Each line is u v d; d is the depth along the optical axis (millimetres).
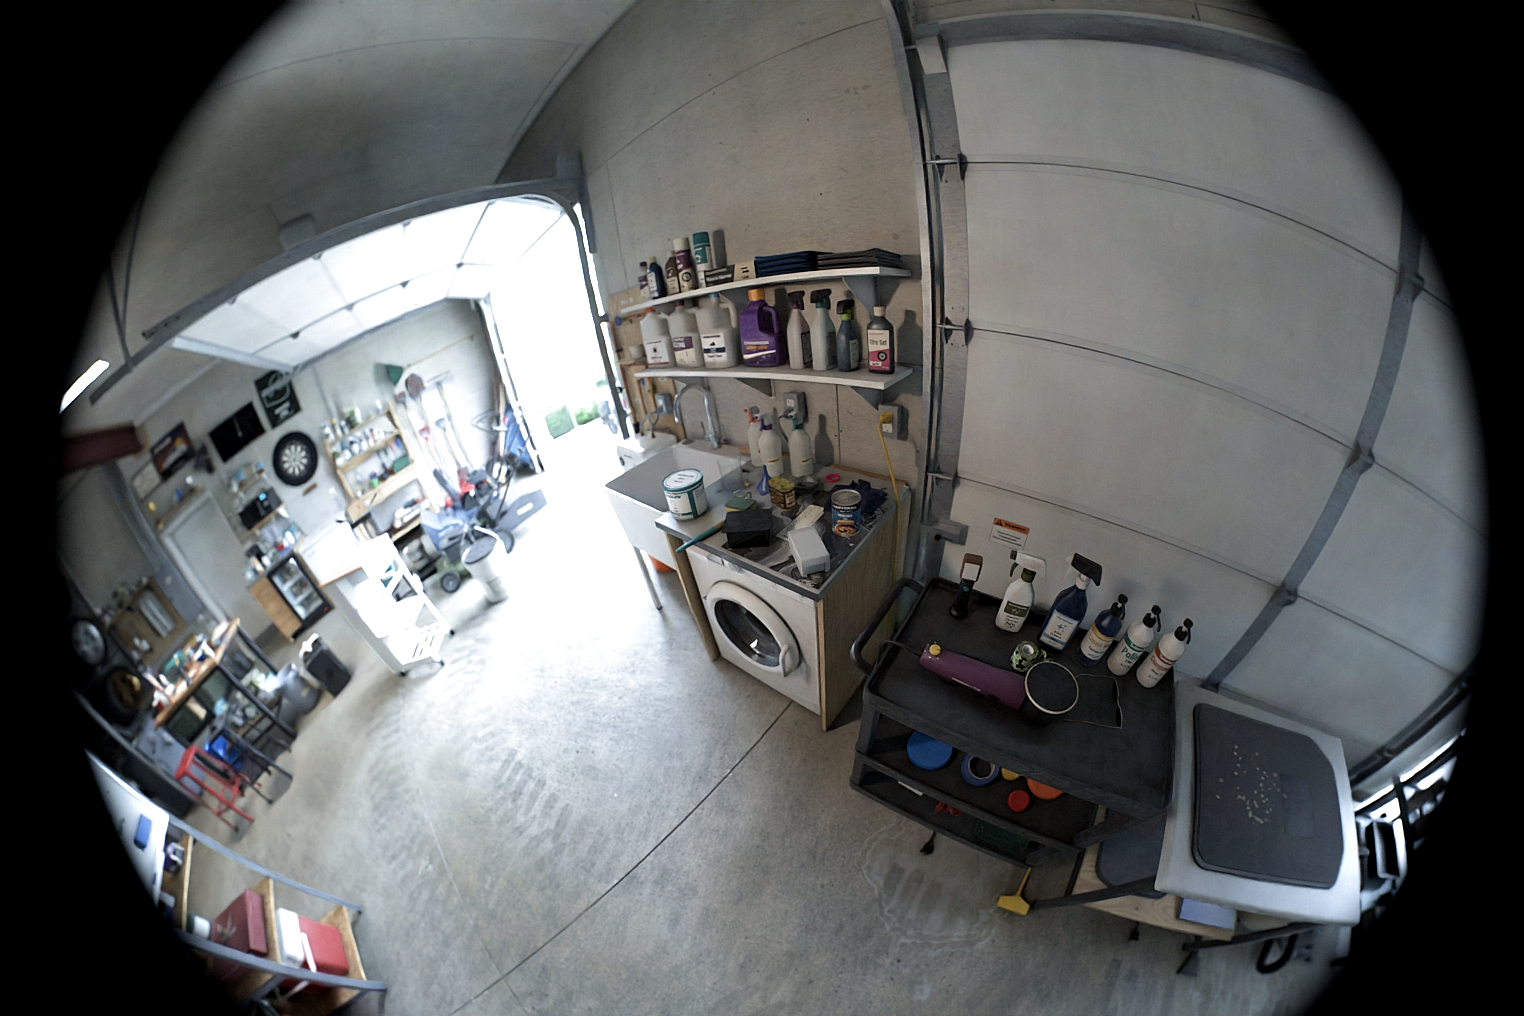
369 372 2642
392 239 976
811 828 1147
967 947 654
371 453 2945
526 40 563
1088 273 593
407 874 773
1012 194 594
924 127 622
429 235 1193
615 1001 570
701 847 1112
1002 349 865
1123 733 528
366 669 1826
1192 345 486
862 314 1124
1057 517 994
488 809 1164
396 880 724
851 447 1457
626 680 1807
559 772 1369
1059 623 713
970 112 501
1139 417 681
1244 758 354
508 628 2173
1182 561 727
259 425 1562
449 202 966
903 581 985
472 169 1535
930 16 347
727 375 1317
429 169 1216
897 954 697
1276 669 498
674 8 560
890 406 1199
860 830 1113
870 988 610
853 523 1115
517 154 1578
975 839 887
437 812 1089
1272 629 504
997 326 838
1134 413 687
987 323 851
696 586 1612
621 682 1797
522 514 3026
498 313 3241
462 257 1822
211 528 1202
